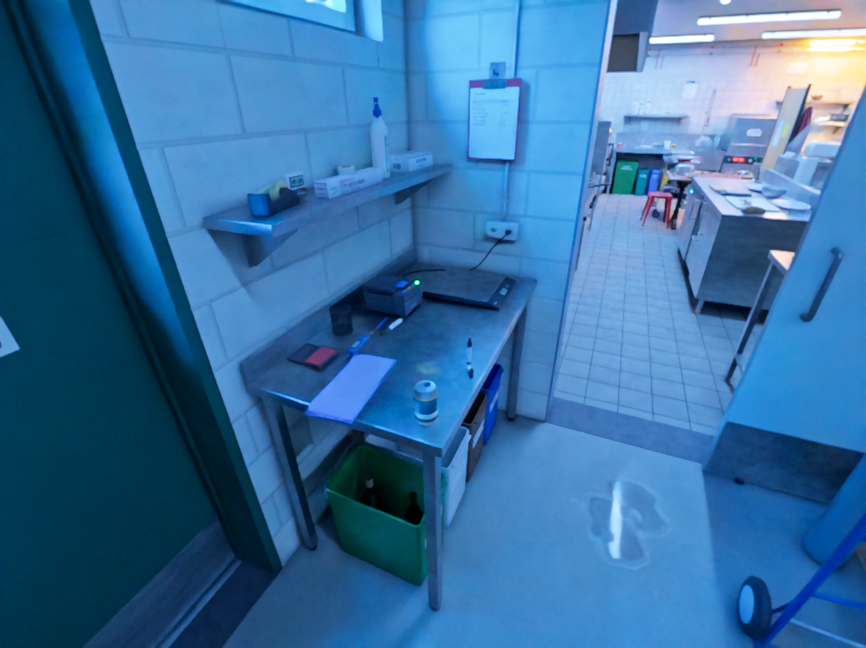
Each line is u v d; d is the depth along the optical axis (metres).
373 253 1.821
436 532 1.226
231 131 1.054
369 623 1.442
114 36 0.777
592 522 1.783
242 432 1.290
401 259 2.031
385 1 1.550
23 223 0.850
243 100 1.068
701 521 1.774
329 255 1.533
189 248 1.009
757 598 1.322
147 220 0.905
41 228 0.880
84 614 1.114
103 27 0.756
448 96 1.764
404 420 1.096
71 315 0.965
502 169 1.813
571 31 1.480
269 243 1.131
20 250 0.854
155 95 0.866
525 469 2.053
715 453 1.940
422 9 1.649
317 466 1.723
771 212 3.117
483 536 1.735
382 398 1.180
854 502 1.432
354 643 1.387
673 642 1.369
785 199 3.542
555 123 1.643
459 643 1.383
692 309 3.610
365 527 1.499
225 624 1.438
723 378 2.698
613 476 2.003
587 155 1.645
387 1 1.561
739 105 7.302
